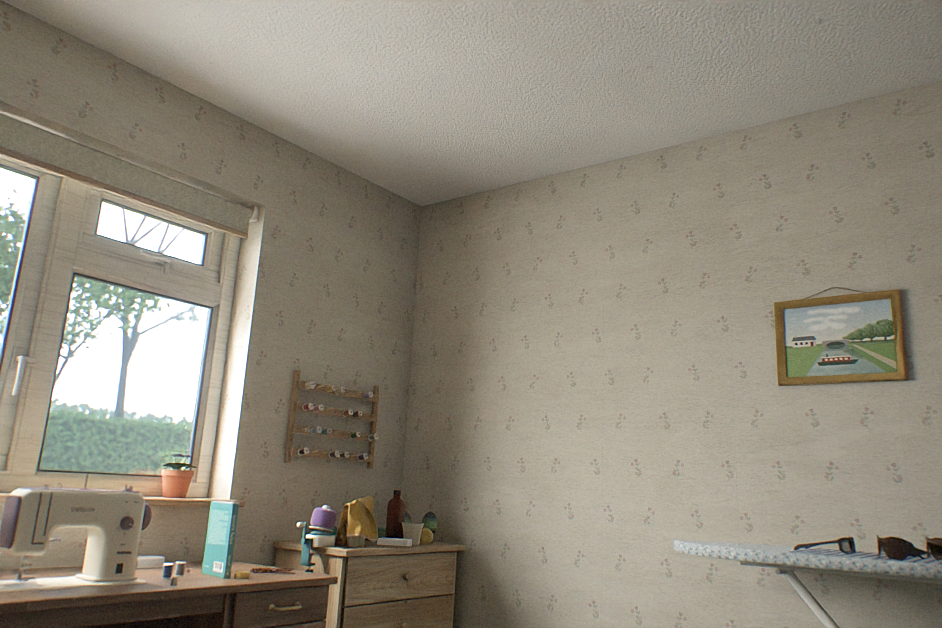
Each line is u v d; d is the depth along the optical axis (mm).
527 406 3258
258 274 3045
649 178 3146
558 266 3323
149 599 1911
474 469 3351
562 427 3132
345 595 2708
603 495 2955
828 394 2547
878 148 2626
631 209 3165
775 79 2595
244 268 3101
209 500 2725
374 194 3644
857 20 2261
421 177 3557
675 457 2815
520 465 3213
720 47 2429
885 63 2471
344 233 3455
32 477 2417
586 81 2666
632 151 3185
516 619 3062
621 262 3137
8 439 2392
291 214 3216
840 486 2463
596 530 2940
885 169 2597
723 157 2967
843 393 2519
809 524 2493
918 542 2301
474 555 3251
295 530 3057
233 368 2994
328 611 2708
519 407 3281
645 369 2966
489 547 3215
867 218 2596
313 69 2675
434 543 3230
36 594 1777
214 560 2290
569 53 2502
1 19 2362
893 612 2300
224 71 2717
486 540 3232
